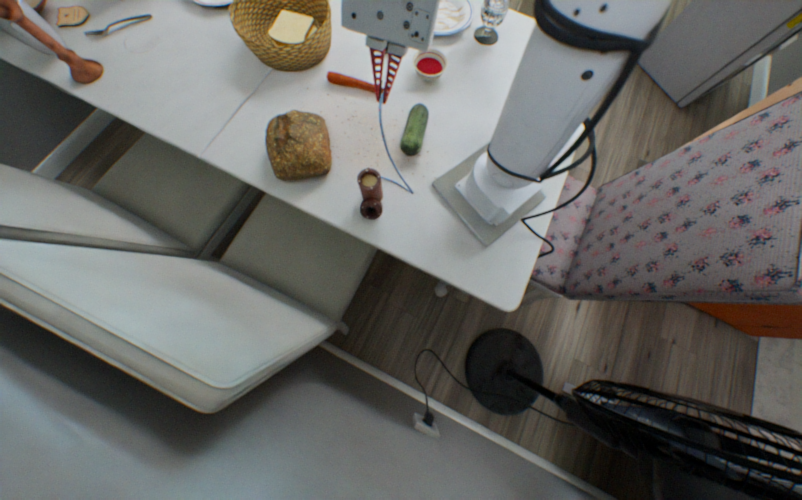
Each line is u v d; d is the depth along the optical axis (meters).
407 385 1.212
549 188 0.662
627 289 0.668
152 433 0.354
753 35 1.330
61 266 0.412
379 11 0.327
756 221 0.490
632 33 0.176
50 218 0.555
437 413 1.083
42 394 0.330
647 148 1.630
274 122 0.578
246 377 0.372
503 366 1.191
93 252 0.510
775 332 1.183
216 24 0.748
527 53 0.223
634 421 0.394
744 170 0.556
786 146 0.511
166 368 0.332
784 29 1.246
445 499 0.541
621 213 0.819
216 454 0.373
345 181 0.639
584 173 1.559
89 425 0.322
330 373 0.909
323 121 0.630
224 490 0.329
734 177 0.567
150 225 0.868
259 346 0.457
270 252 0.876
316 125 0.600
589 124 0.238
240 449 0.402
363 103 0.702
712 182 0.605
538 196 0.637
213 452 0.373
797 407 1.272
